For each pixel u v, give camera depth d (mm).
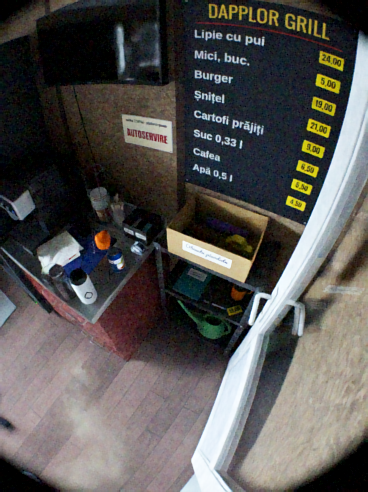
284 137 737
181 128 935
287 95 630
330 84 519
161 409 1384
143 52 689
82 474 990
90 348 1674
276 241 1079
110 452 1146
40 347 1646
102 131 1164
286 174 828
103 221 1272
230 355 1632
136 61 727
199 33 608
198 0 509
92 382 1498
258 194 955
